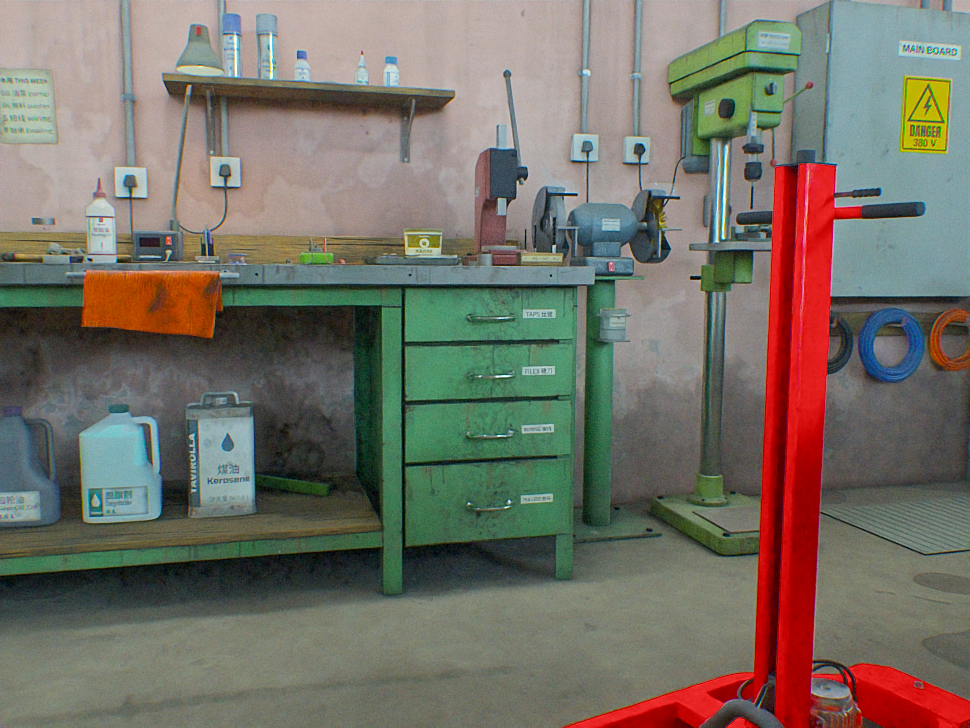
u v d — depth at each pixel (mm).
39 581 2376
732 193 3189
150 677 1829
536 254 2333
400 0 2814
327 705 1718
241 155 2739
